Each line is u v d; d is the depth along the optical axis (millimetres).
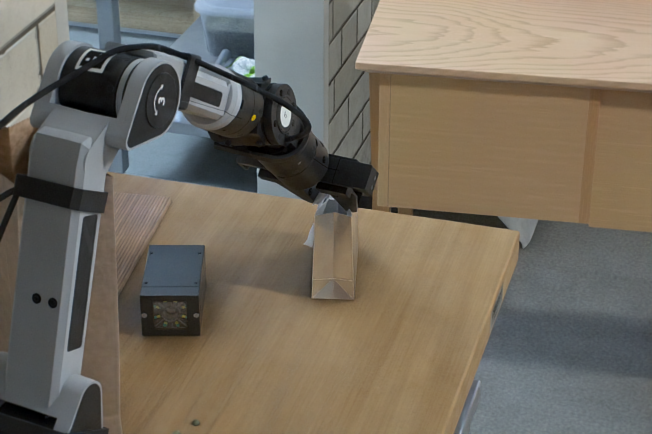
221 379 1549
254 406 1509
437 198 2677
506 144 2607
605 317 3286
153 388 1535
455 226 1818
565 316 3289
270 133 1446
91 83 1220
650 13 2749
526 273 3441
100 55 1216
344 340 1610
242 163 1613
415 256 1758
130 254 1751
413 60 2566
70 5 4658
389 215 1841
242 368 1565
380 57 2577
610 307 3320
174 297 1593
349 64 3380
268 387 1537
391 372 1560
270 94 1321
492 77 2530
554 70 2532
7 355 1243
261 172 1614
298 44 3177
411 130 2625
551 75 2515
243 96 1390
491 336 3222
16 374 1235
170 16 4578
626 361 3144
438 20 2718
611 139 2578
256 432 1473
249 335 1617
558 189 2630
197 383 1543
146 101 1208
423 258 1754
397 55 2584
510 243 1784
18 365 1233
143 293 1594
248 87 1312
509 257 1758
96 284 1366
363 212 1847
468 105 2585
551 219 2659
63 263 1202
